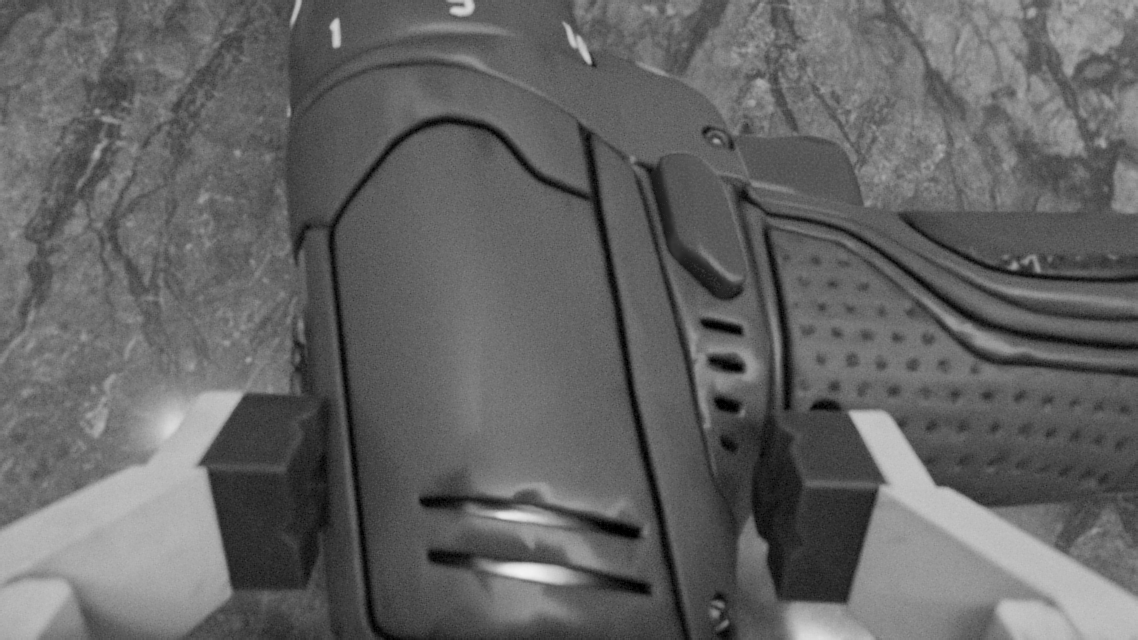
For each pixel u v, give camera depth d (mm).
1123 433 117
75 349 138
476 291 96
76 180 146
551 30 119
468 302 96
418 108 104
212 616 131
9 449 132
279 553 89
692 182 112
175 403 139
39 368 136
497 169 103
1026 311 113
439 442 91
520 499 88
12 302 139
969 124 184
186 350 141
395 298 97
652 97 128
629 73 131
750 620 145
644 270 107
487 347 94
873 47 185
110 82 152
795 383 110
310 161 109
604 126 117
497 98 106
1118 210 184
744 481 109
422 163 102
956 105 185
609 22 175
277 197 152
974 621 78
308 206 109
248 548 88
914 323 113
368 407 96
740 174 122
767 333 112
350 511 94
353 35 112
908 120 181
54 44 152
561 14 123
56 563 70
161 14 158
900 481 86
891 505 84
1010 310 113
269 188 152
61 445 134
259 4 162
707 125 127
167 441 86
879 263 118
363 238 102
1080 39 197
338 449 97
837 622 147
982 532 78
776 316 112
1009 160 183
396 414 93
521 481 88
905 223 125
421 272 97
